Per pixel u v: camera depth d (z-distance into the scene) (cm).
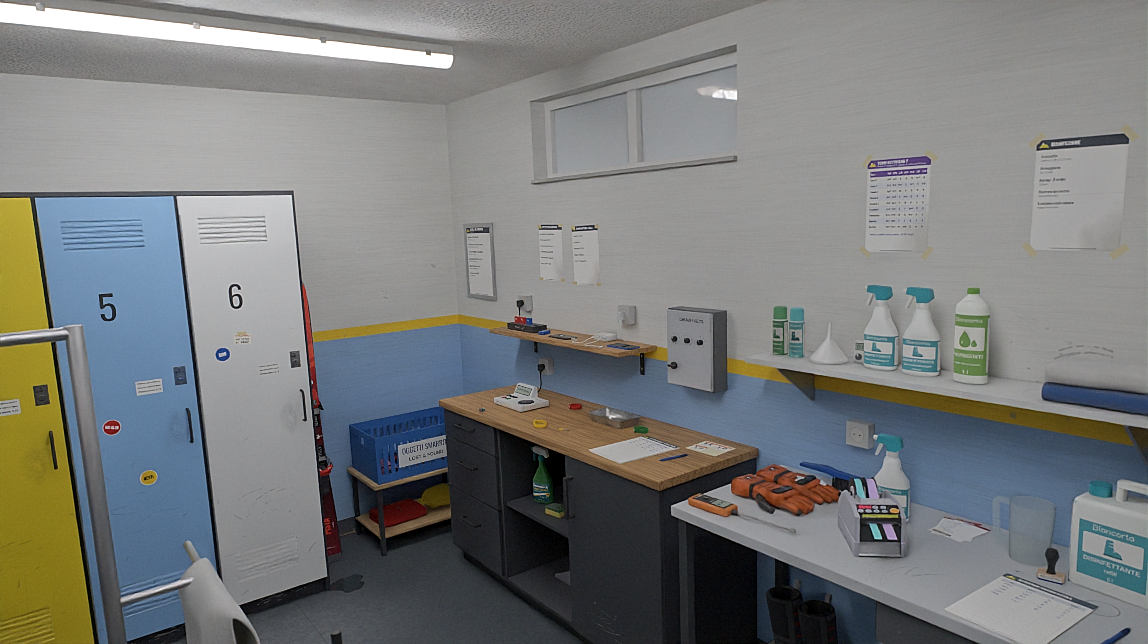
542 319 400.1
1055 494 205.4
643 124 336.5
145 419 316.3
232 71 341.1
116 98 353.1
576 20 277.5
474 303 458.7
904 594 182.7
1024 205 203.0
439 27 279.7
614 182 339.1
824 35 245.3
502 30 287.6
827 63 245.7
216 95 379.4
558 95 371.0
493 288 435.4
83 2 230.7
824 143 250.1
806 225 259.6
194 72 340.0
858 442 248.6
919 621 179.5
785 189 264.9
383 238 441.6
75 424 301.0
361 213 431.9
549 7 259.3
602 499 285.6
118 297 306.2
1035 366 205.6
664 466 271.9
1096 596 178.3
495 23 277.2
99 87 348.6
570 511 304.4
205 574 156.1
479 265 446.8
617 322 349.4
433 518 434.1
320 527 368.1
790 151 261.3
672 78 314.6
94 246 299.5
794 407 273.1
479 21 273.6
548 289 392.1
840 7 239.6
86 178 348.7
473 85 398.6
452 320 475.2
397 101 439.1
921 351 217.0
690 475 265.9
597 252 355.0
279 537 356.0
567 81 358.0
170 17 245.5
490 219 431.3
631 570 276.3
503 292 429.3
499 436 348.6
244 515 345.1
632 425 325.5
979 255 214.1
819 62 248.0
